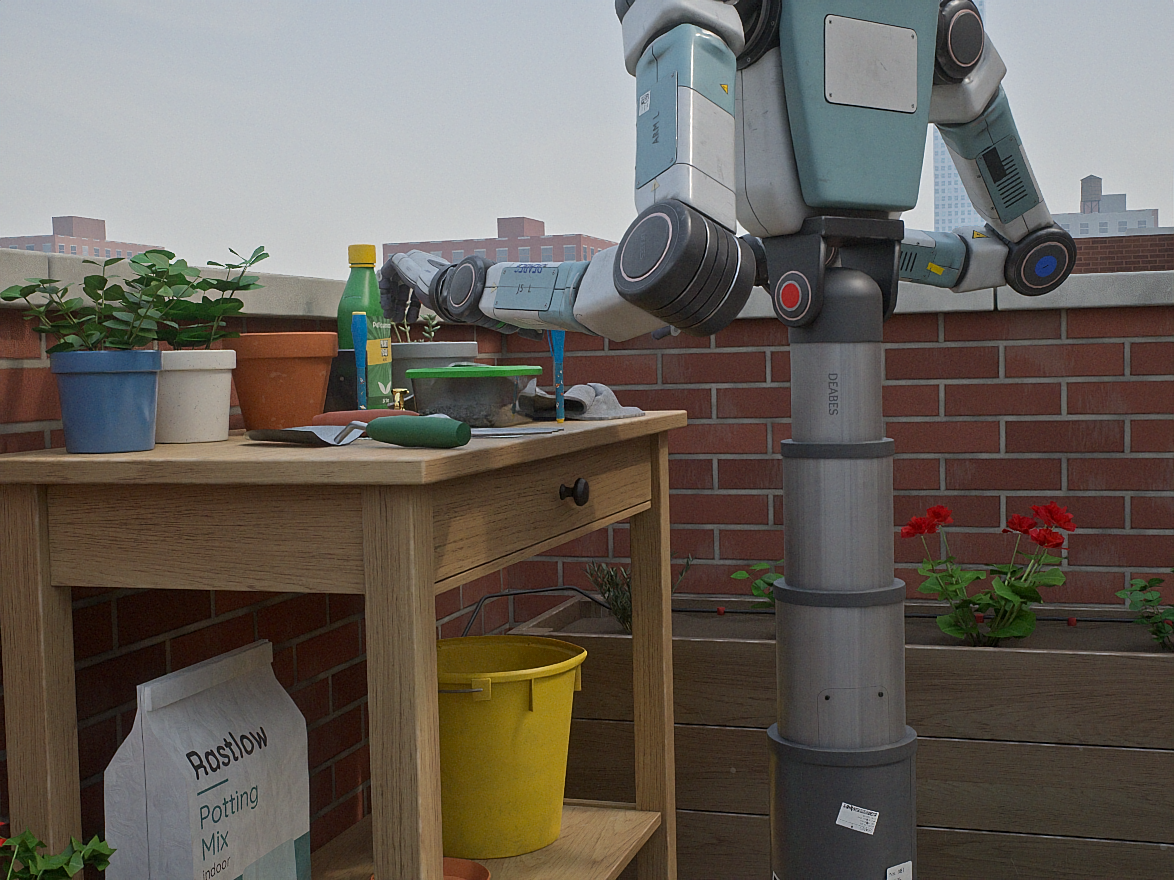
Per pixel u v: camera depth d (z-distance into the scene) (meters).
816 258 1.534
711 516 2.854
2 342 1.546
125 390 1.467
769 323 2.798
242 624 2.004
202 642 1.909
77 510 1.456
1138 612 2.590
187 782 1.484
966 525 2.712
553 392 2.934
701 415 2.848
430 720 1.370
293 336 1.760
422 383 2.208
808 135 1.498
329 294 2.187
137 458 1.387
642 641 2.216
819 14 1.494
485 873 1.846
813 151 1.501
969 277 1.886
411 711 1.344
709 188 1.312
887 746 1.563
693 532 2.867
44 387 1.611
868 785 1.554
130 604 1.759
